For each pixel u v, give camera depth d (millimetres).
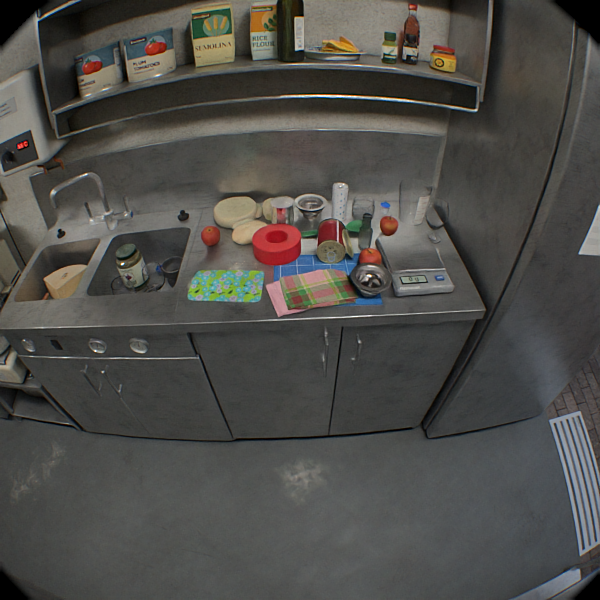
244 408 1379
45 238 1313
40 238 1392
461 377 1234
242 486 1504
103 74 771
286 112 1124
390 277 1000
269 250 1086
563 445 1511
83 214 1326
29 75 679
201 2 785
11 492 1298
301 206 1305
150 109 1057
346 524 1376
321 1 816
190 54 927
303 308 989
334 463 1582
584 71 407
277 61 816
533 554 1128
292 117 1139
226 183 1305
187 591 1128
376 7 827
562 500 1291
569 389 1761
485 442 1597
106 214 1253
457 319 1020
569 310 943
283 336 1064
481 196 1004
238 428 1516
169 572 1184
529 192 743
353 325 1013
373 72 1014
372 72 1014
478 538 1256
